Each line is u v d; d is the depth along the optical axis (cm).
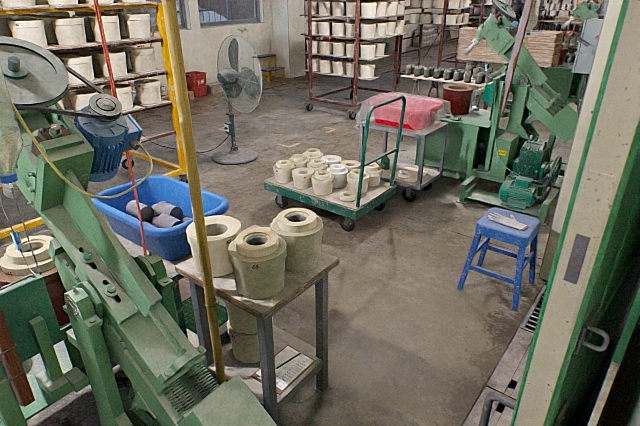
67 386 126.0
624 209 49.4
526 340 240.6
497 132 404.1
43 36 295.4
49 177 111.6
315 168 363.6
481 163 435.2
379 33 597.9
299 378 191.7
